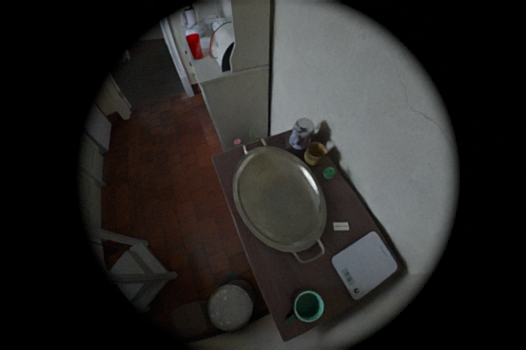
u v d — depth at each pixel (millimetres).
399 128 449
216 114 1165
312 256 593
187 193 1531
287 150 814
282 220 650
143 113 2049
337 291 537
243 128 1395
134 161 1692
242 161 760
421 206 460
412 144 428
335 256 577
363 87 508
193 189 1551
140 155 1737
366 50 437
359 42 443
